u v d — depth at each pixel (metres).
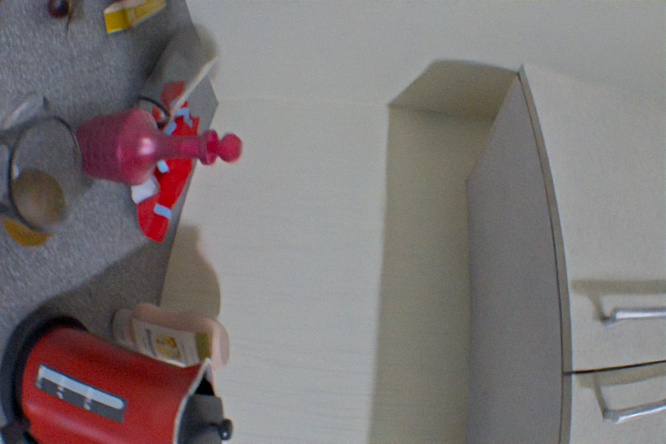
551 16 0.545
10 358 0.234
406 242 0.693
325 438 0.545
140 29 0.441
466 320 0.635
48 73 0.280
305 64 0.731
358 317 0.633
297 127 0.796
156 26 0.483
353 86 0.782
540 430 0.322
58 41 0.280
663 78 0.587
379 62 0.714
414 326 0.629
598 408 0.277
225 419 0.311
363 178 0.747
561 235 0.353
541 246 0.396
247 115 0.808
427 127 0.808
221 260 0.665
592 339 0.306
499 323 0.496
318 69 0.742
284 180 0.739
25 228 0.227
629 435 0.261
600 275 0.334
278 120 0.803
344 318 0.632
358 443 0.543
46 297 0.319
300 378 0.586
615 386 0.285
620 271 0.336
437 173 0.759
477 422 0.509
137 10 0.362
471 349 0.602
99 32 0.350
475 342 0.587
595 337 0.307
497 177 0.560
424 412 0.568
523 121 0.462
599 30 0.540
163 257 0.633
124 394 0.263
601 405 0.278
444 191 0.741
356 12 0.606
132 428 0.247
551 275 0.364
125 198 0.492
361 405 0.571
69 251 0.365
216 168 0.747
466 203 0.732
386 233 0.699
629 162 0.400
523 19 0.567
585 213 0.363
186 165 0.629
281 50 0.697
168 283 0.641
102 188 0.429
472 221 0.681
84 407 0.243
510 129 0.510
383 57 0.701
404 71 0.730
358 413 0.565
